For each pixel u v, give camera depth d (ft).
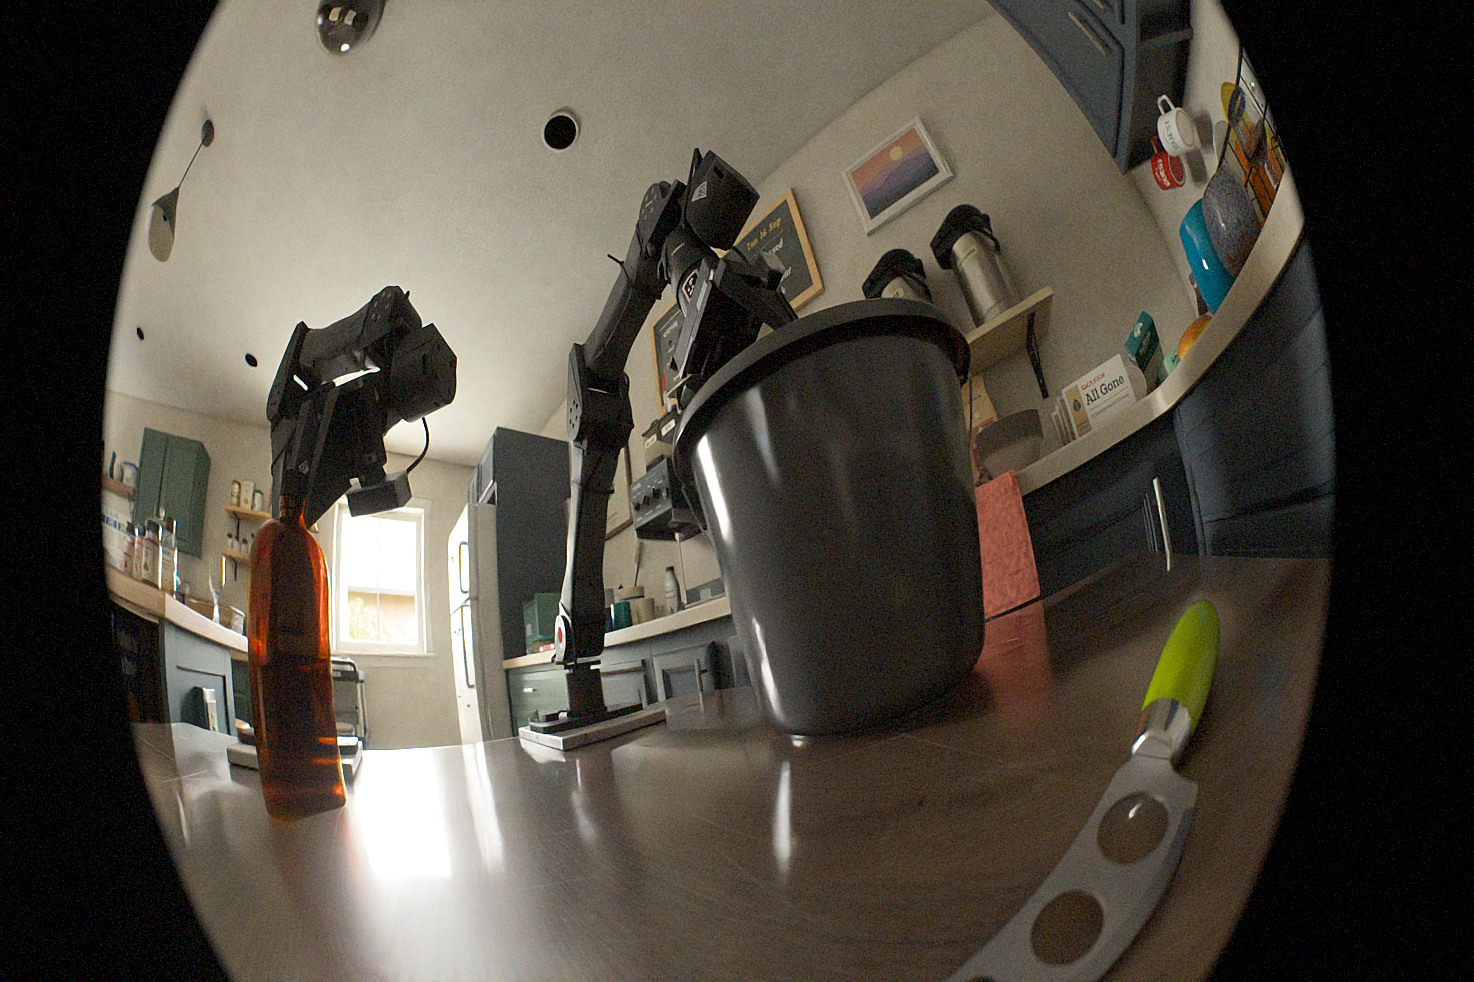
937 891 0.285
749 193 1.190
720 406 1.084
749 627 1.096
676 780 0.944
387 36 2.100
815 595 0.919
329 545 6.940
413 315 1.192
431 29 2.409
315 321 4.584
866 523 0.879
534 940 0.320
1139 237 2.122
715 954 0.305
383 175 3.530
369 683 7.065
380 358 1.102
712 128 4.950
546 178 4.898
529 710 5.936
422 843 0.513
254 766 0.423
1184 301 1.735
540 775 1.104
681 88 4.330
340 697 6.229
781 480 0.966
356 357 1.125
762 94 4.588
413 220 4.398
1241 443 0.426
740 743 1.179
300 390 1.072
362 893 0.274
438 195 4.308
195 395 2.790
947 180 3.818
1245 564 0.213
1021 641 0.998
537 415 10.125
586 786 0.975
